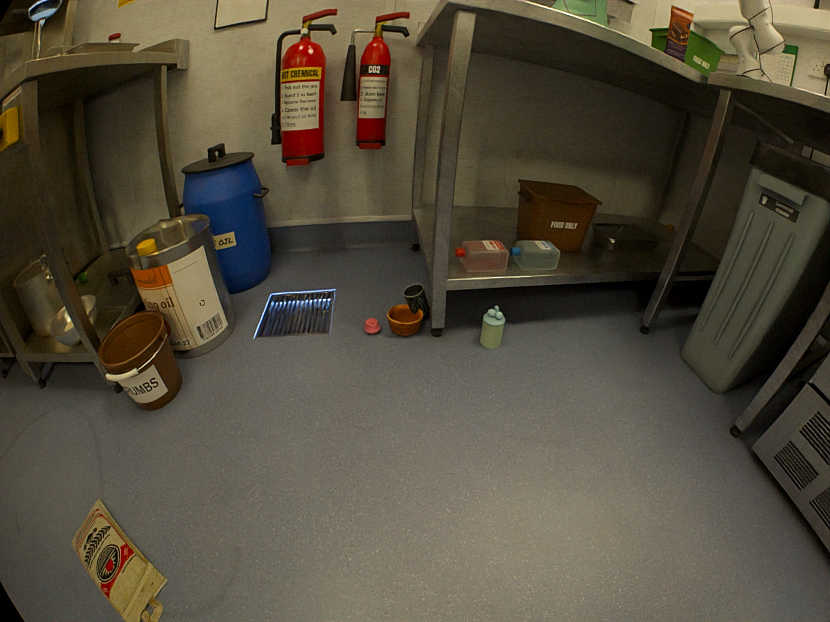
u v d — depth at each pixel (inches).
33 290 11.04
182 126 31.48
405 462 24.95
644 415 32.88
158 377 20.38
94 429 15.13
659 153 64.31
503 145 53.65
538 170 58.45
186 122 31.52
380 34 34.58
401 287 46.53
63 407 13.93
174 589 9.68
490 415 30.62
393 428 27.51
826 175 20.34
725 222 55.84
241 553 14.68
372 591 15.76
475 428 29.10
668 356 42.17
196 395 24.09
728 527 21.68
